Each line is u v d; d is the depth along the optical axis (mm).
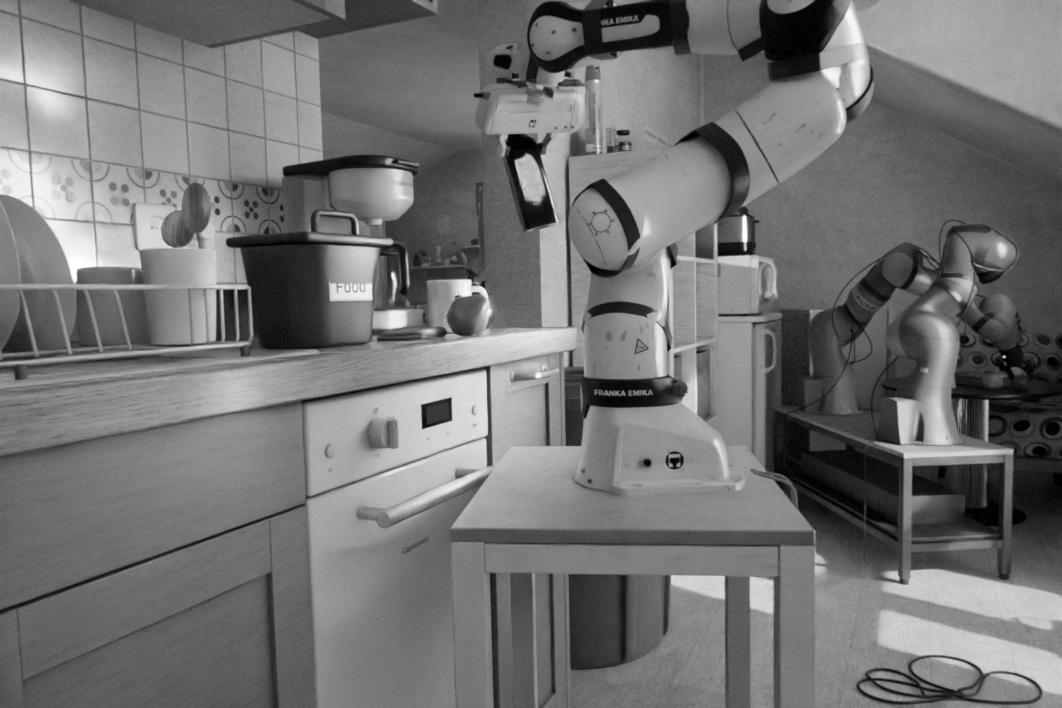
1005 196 4352
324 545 981
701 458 1025
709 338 3646
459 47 4982
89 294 971
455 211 8596
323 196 1619
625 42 1136
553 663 1600
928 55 3349
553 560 870
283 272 1072
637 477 1022
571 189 3092
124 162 1379
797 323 4332
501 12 2906
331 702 996
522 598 1326
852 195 4679
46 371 856
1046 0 3160
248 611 873
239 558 851
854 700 1894
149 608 751
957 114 3845
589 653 2065
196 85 1514
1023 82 3214
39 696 666
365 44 4880
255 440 869
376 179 1535
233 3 1314
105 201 1348
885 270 3122
